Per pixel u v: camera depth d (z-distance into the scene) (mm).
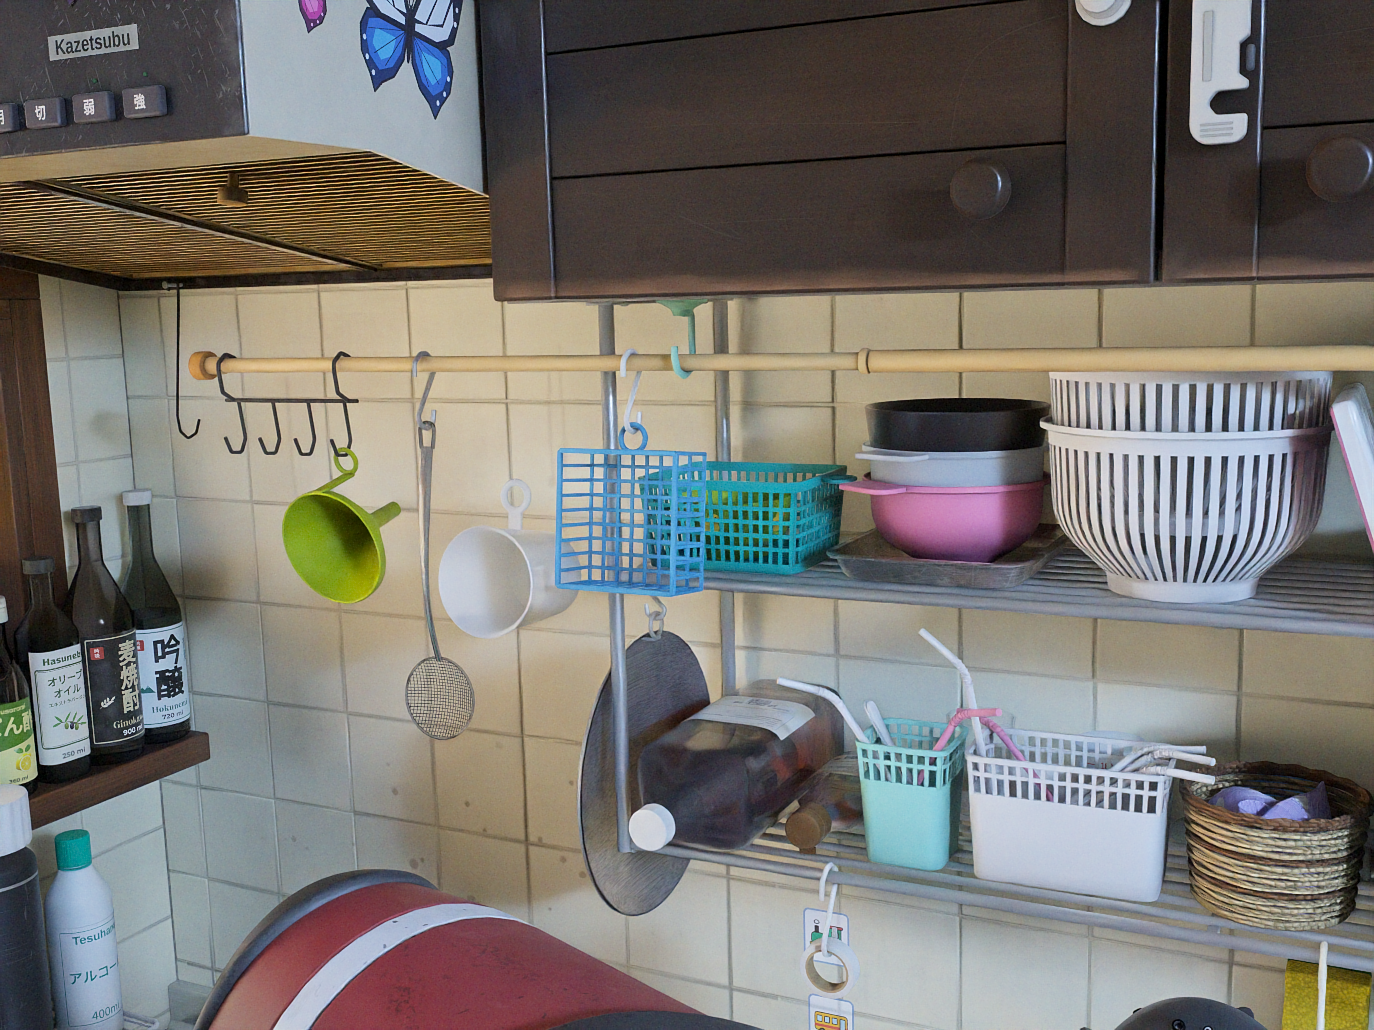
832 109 905
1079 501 1008
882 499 1130
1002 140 862
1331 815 1078
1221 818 1012
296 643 1663
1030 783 1078
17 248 1467
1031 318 1233
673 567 1064
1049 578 1105
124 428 1722
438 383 1518
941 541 1104
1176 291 1177
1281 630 955
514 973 332
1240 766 1107
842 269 919
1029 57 848
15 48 890
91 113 862
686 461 1402
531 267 1017
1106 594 1057
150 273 1612
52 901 1490
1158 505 991
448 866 1613
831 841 1394
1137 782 1120
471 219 1207
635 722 1293
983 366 970
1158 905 1261
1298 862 993
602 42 969
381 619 1601
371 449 1571
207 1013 372
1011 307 1239
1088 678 1260
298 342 1594
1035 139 853
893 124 890
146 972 1792
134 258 1487
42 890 1647
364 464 1579
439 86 980
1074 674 1263
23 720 1509
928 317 1273
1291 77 788
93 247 1433
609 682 1223
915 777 1118
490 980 329
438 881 1623
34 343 1587
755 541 1184
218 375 1268
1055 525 1218
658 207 970
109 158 927
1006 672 1293
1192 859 1058
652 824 1108
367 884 386
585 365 1108
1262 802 1042
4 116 895
